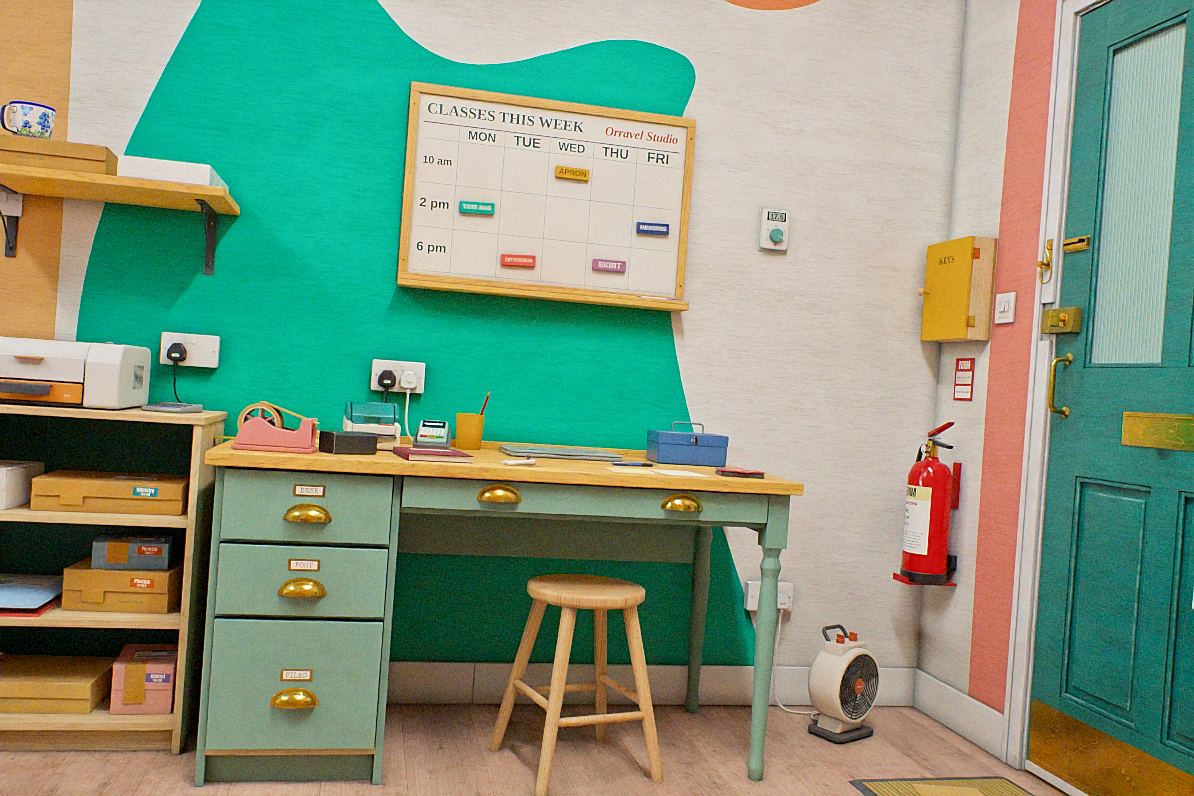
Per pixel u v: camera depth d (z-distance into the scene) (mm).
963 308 3036
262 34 2849
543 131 3009
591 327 3065
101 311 2776
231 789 2273
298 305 2885
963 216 3233
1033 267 2869
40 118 2533
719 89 3134
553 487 2410
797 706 3210
